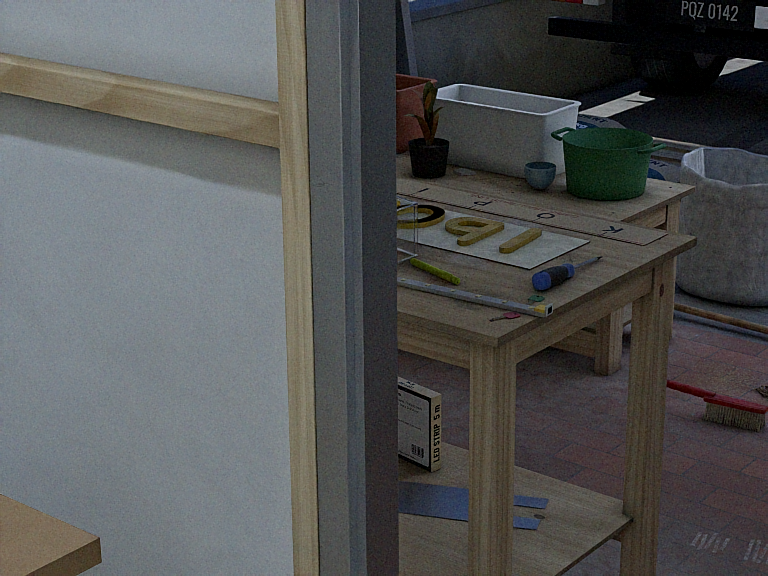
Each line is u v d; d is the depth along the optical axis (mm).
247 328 2029
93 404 2285
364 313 1818
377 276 1846
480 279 2668
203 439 2147
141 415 2220
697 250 4782
